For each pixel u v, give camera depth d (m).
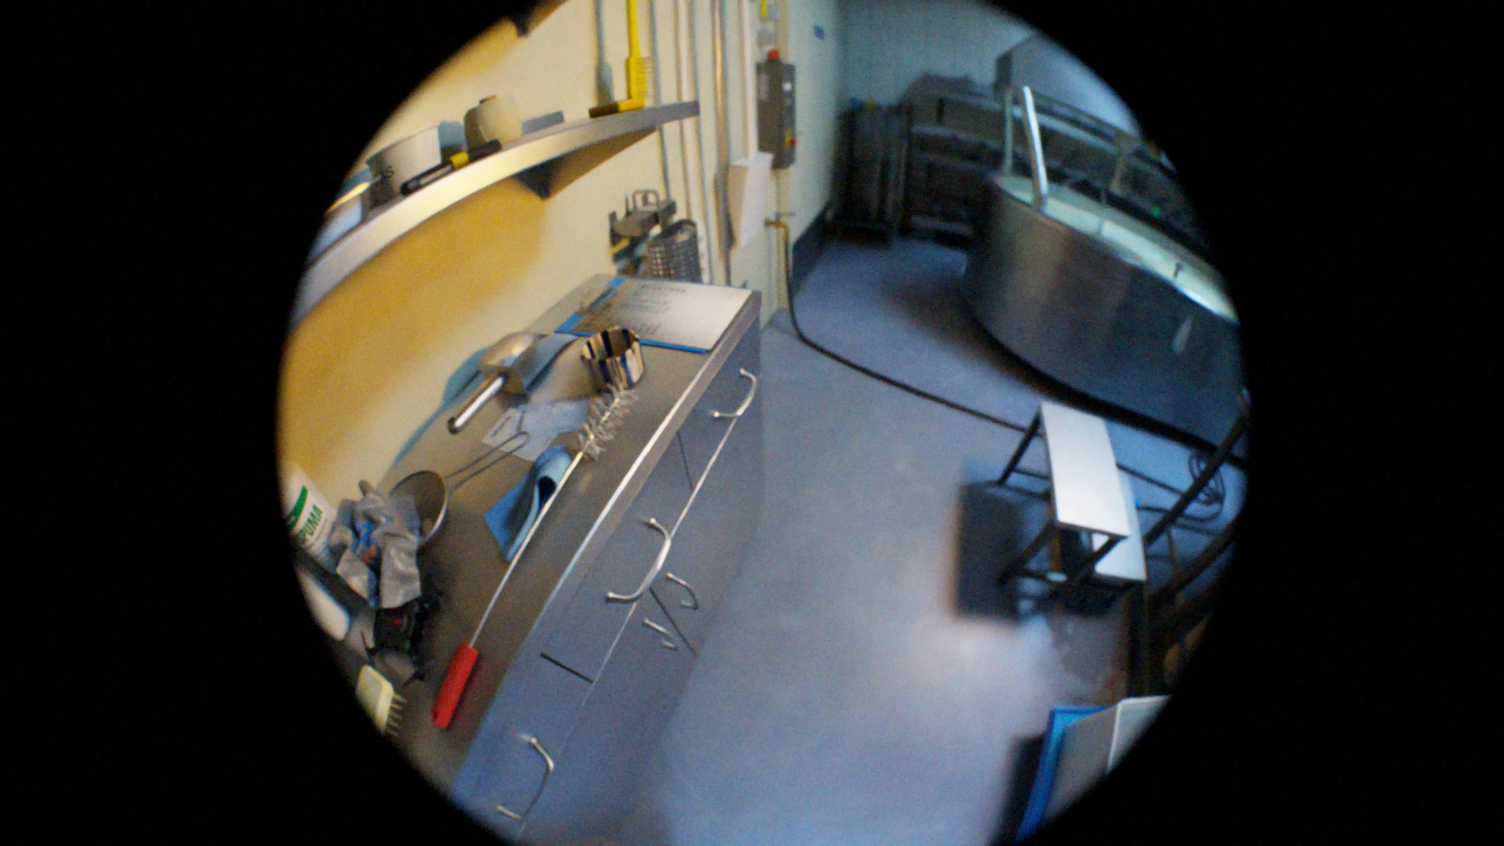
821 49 1.749
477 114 0.373
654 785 0.857
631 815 0.779
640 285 0.846
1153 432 1.707
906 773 0.862
